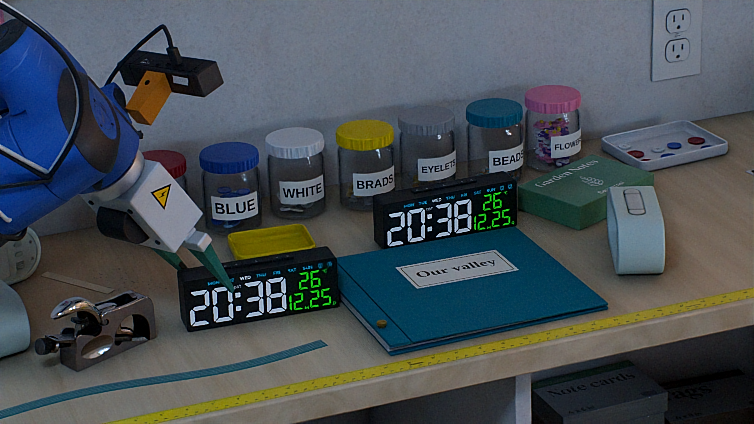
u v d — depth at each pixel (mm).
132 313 1990
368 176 2284
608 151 2441
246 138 2329
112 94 1922
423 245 2186
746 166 2392
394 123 2393
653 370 2656
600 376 2590
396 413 2408
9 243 2136
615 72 2479
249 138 2330
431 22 2362
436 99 2402
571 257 2166
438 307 2036
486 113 2331
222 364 1961
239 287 2027
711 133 2455
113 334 1979
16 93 1758
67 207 2279
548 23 2420
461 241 2195
